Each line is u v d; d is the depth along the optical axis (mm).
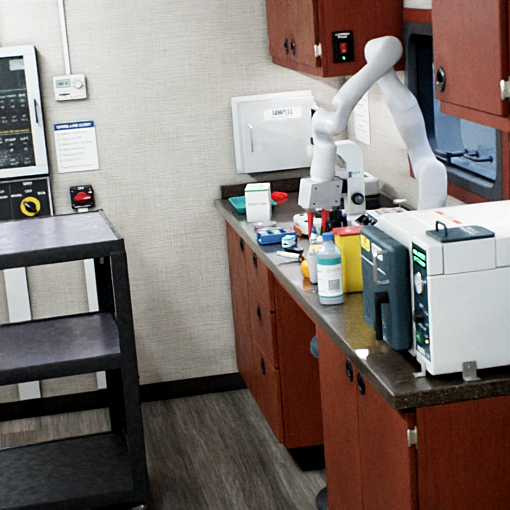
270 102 5054
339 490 3526
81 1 4930
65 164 5058
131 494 3986
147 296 5256
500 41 2580
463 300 2722
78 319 4335
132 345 3872
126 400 3909
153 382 5348
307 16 4308
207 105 5120
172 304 5285
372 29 4263
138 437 3946
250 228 4557
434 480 2762
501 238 2706
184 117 5113
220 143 5167
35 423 5200
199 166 5172
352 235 3604
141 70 5036
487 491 2794
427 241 2716
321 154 3630
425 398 2710
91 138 5055
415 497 2783
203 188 5196
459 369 2758
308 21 4301
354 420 3237
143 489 3989
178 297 5283
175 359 5343
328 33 4237
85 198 5045
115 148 5088
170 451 4779
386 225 2982
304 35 4389
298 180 5247
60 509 3936
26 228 4107
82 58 4981
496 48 2599
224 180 5206
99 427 5096
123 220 5162
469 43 2755
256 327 4687
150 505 4302
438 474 2761
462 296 2719
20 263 3732
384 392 2764
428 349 2755
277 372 4405
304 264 3761
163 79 5062
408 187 4457
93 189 5109
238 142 5176
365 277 3040
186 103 5102
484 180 3745
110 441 4418
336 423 3463
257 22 5082
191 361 5359
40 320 4348
